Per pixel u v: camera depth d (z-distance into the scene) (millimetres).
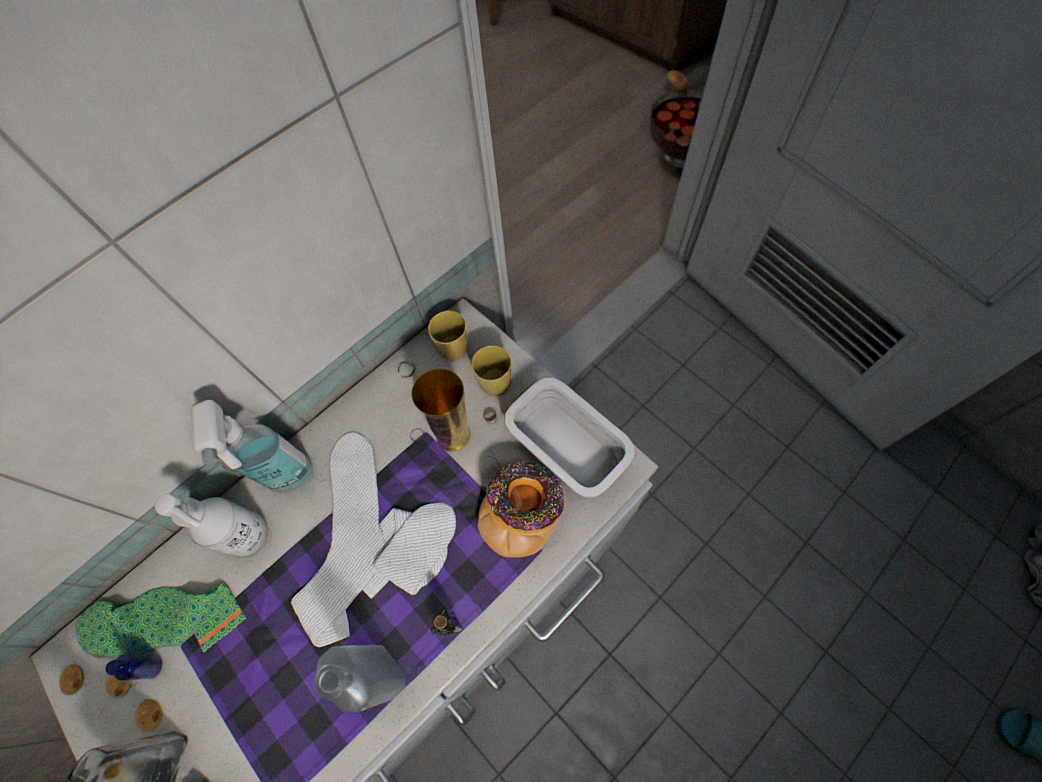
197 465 699
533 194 2054
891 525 1399
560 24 2575
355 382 842
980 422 1389
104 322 479
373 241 669
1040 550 1319
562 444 765
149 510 685
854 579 1347
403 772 1234
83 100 359
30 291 414
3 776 822
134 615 692
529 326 1783
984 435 1405
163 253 480
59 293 432
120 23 345
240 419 704
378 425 804
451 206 732
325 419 815
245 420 712
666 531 1446
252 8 399
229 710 640
